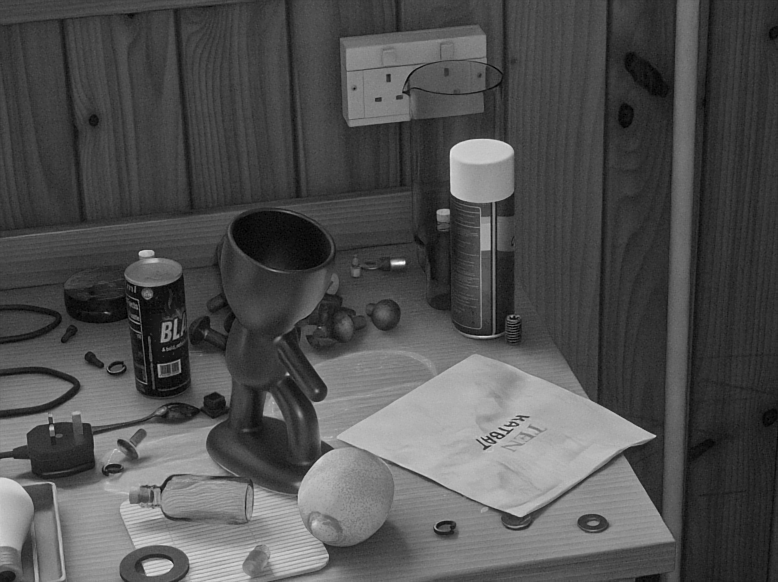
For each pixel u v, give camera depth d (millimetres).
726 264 2233
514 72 2072
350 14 2005
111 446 1759
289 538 1616
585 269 2197
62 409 1820
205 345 1923
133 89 1992
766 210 2213
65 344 1932
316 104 2041
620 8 2065
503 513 1641
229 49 1995
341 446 1749
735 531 2406
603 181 2155
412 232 2110
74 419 1715
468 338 1921
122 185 2036
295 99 2035
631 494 1667
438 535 1620
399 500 1669
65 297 1980
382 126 2068
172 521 1643
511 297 1913
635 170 2154
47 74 1966
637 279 2217
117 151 2018
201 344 1925
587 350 2245
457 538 1616
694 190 2181
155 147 2025
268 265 1689
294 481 1666
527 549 1599
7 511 1582
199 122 2023
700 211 2199
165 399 1831
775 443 2360
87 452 1717
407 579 1567
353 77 1999
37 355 1913
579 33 2068
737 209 2204
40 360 1904
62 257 2037
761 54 2124
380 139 2074
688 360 2280
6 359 1908
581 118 2113
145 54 1979
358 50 1988
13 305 1995
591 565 1598
